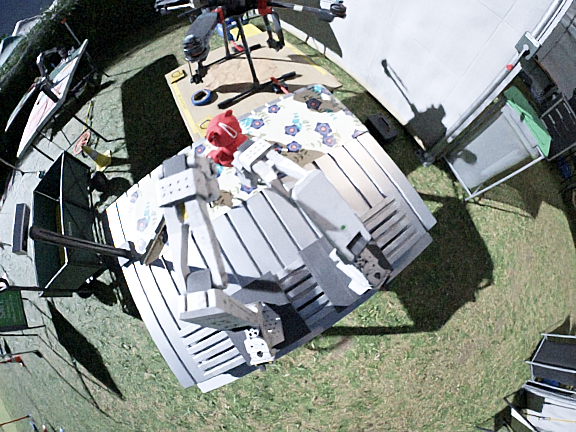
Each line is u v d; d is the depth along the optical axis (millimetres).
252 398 955
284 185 522
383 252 437
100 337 999
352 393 960
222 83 928
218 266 198
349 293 409
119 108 1579
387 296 1127
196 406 915
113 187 1324
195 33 376
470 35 520
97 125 1538
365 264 355
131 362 971
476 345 986
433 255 1186
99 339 982
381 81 1324
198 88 928
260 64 968
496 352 940
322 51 1642
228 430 868
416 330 1059
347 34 1245
